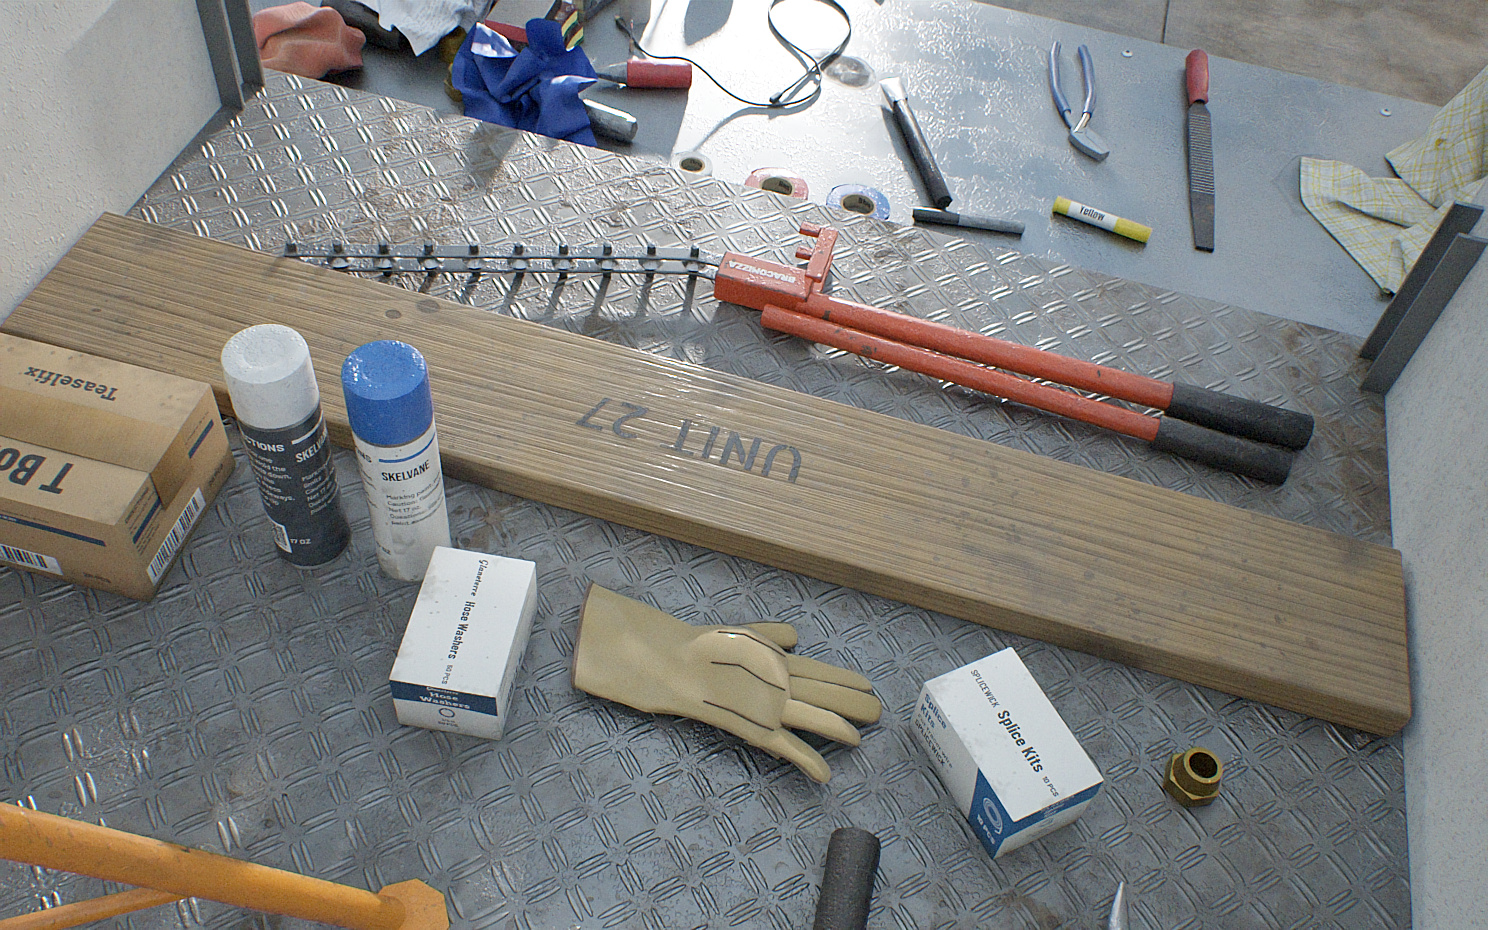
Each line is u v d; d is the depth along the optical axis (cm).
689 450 123.9
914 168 168.7
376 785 104.9
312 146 152.6
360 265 139.1
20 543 111.1
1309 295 159.6
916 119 175.2
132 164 142.2
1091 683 116.0
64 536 108.2
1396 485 131.7
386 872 100.6
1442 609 114.2
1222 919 103.6
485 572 109.8
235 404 101.8
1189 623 116.2
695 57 179.9
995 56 185.8
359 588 116.1
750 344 138.5
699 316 140.4
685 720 110.6
